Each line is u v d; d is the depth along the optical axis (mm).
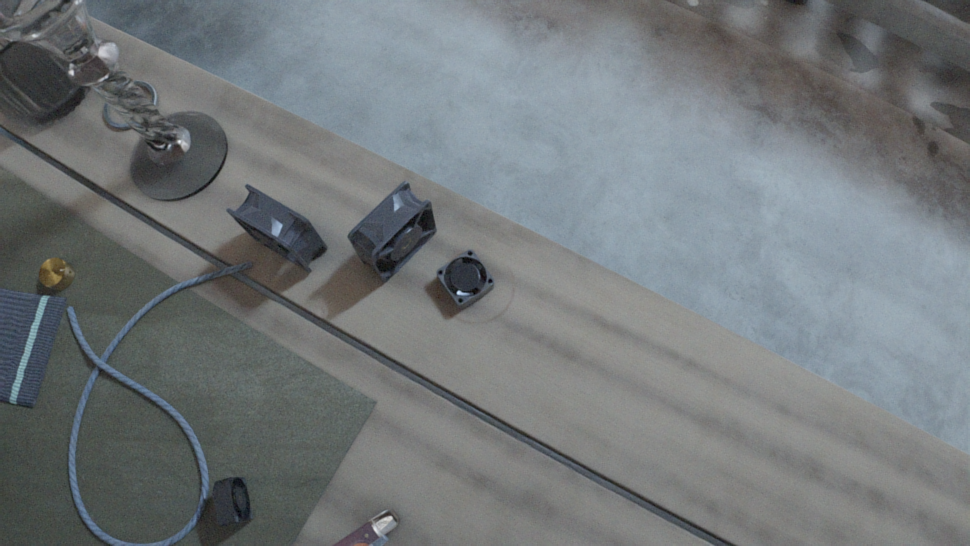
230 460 402
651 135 1514
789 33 1710
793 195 1454
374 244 402
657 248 1406
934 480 394
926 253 1399
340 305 443
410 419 414
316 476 399
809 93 1562
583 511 393
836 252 1401
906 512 387
